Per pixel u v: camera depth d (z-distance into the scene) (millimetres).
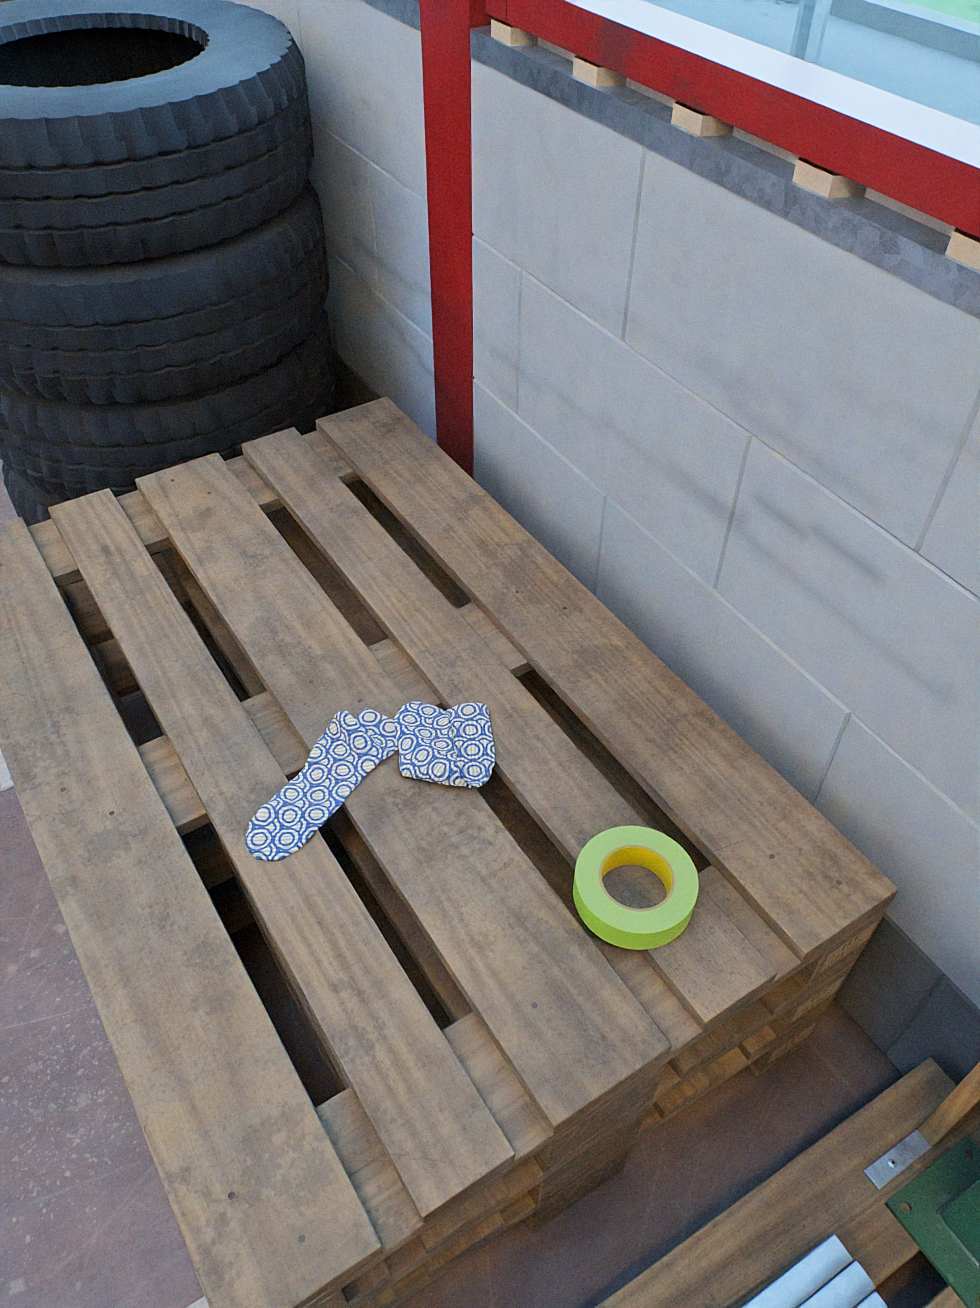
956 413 908
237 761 1226
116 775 1210
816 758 1284
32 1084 1376
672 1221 1260
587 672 1331
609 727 1264
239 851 1136
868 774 1206
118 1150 1317
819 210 953
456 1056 976
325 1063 1263
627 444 1387
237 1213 878
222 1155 911
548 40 1225
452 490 1609
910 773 1141
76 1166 1303
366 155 1752
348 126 1771
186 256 1596
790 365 1063
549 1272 1221
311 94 1855
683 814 1172
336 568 1496
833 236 950
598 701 1295
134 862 1126
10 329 1595
